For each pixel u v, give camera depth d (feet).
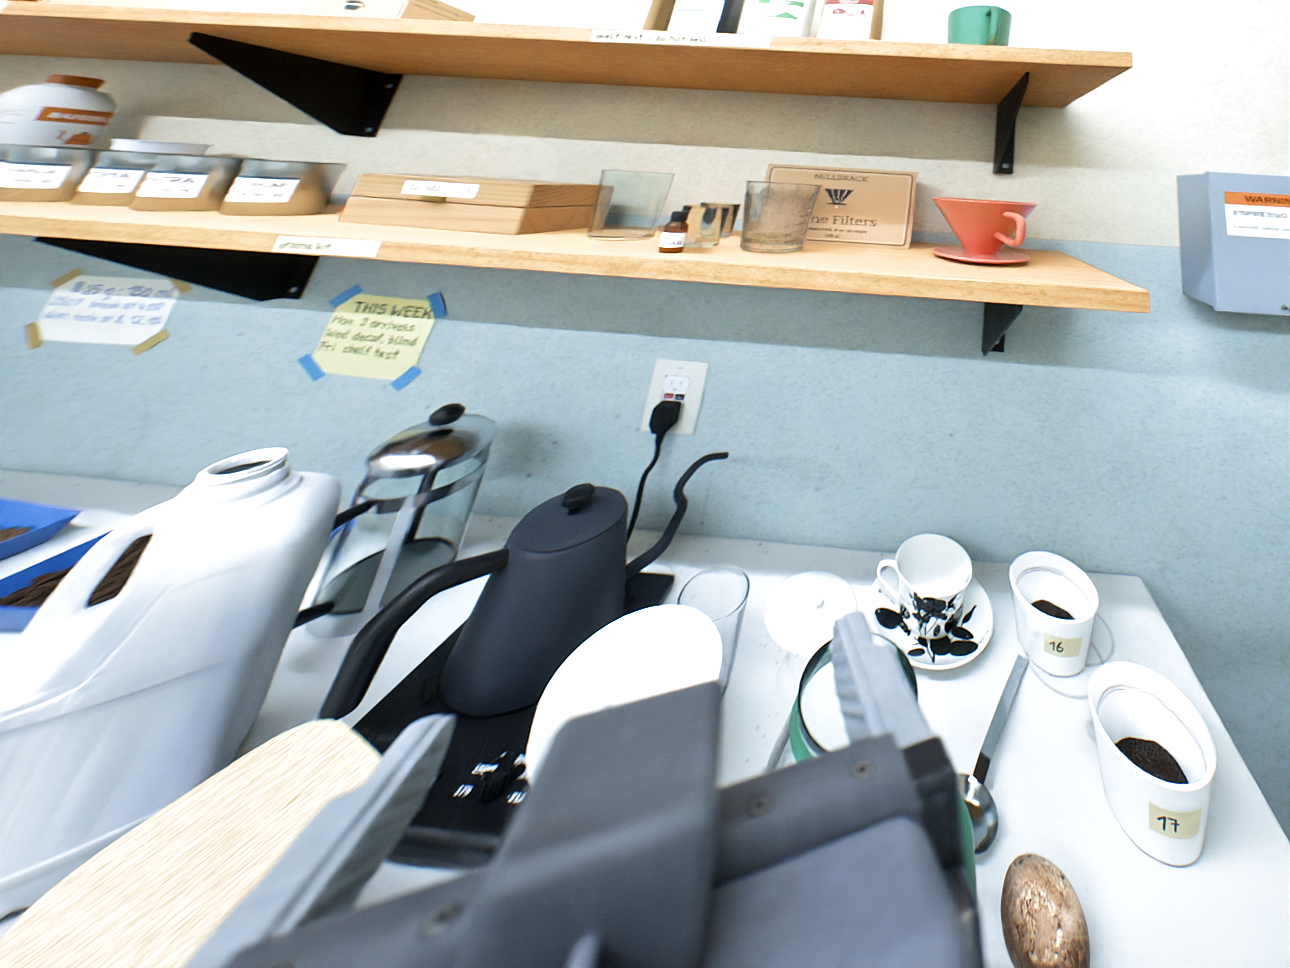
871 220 1.873
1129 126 2.272
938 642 1.428
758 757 1.128
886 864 0.258
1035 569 1.605
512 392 1.999
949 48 1.570
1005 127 1.989
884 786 0.304
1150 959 0.862
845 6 2.001
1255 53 2.367
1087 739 1.207
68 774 0.871
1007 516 1.823
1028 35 2.431
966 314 2.042
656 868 0.226
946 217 1.676
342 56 2.092
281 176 1.751
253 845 0.733
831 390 1.969
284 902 0.287
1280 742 1.612
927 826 0.324
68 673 0.890
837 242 1.848
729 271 1.314
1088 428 1.903
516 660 1.178
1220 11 2.442
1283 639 1.692
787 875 0.256
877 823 0.285
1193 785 0.999
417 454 1.508
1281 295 1.780
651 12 2.075
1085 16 2.454
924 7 2.496
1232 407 1.911
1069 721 1.246
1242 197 1.891
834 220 1.872
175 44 2.049
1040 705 1.281
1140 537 1.792
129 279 2.178
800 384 1.978
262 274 2.060
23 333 2.125
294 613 1.136
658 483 1.886
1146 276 2.068
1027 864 0.919
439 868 0.921
